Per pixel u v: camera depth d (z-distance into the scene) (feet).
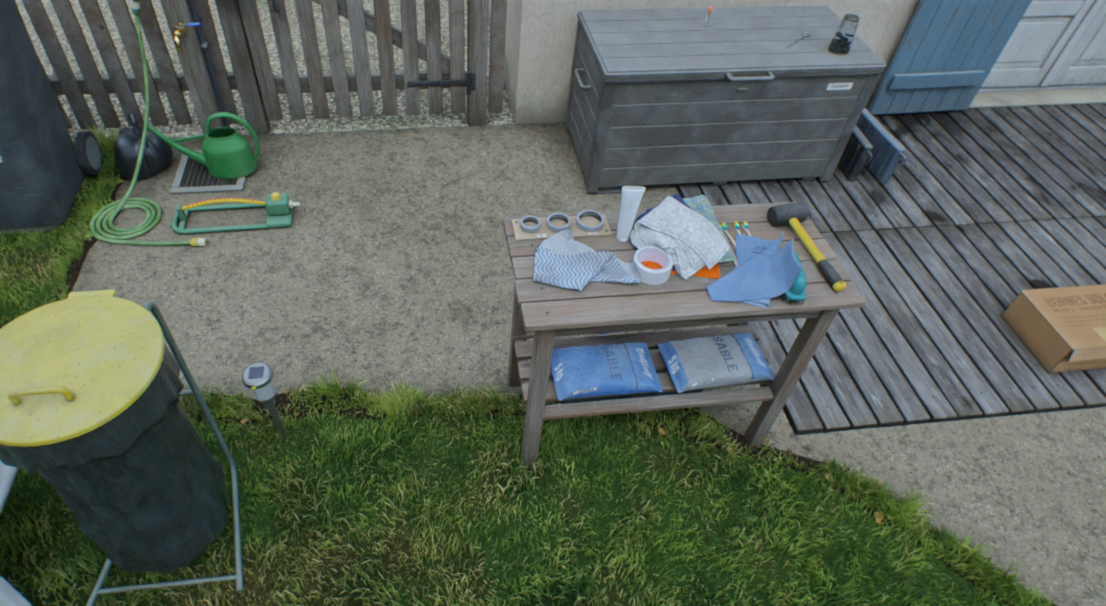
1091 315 8.492
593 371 6.800
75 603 6.270
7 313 8.593
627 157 10.161
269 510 6.942
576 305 5.717
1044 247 10.076
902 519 6.950
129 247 9.448
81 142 10.056
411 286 9.122
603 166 10.227
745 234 6.407
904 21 11.352
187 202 10.141
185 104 10.916
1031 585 6.668
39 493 6.982
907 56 11.517
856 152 10.756
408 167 10.910
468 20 10.499
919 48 11.438
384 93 11.131
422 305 8.896
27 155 8.757
